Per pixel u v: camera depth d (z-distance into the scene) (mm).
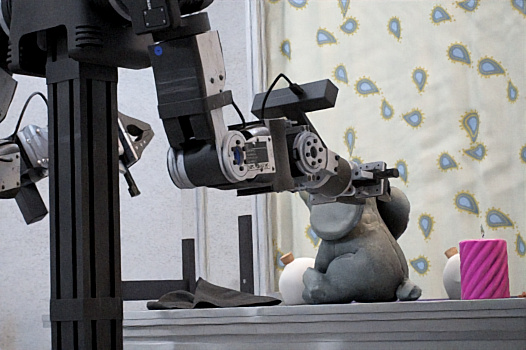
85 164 1553
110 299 1560
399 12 2532
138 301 4405
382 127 2547
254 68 2702
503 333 1692
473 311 1700
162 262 4506
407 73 2510
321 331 1868
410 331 1772
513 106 2369
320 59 2642
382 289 2028
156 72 1506
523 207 2338
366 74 2575
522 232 2343
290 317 1893
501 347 1681
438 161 2462
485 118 2393
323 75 2635
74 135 1558
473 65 2429
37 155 1732
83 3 1525
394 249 2053
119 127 1922
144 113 4510
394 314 1778
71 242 1551
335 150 2615
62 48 1583
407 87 2508
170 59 1494
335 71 2631
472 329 1710
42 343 4084
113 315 1561
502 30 2397
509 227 2362
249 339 1966
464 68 2440
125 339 2135
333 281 2042
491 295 1984
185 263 4105
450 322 1732
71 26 1527
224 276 4446
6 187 1684
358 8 2594
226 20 4510
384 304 1788
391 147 2533
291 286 2223
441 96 2461
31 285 4073
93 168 1561
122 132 1920
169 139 1515
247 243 3122
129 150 1918
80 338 1530
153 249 4480
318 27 2652
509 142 2376
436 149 2465
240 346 1963
